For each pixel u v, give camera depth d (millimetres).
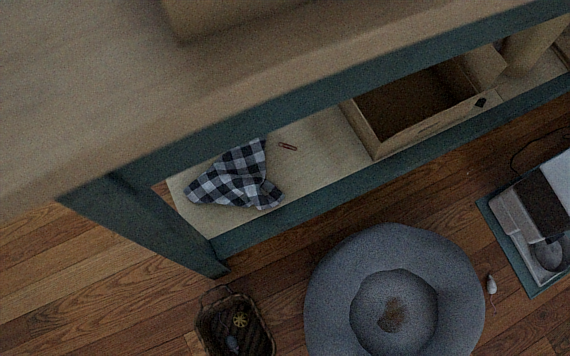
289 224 978
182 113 286
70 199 373
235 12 290
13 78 295
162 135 300
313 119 1059
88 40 305
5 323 1072
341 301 954
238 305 1091
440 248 980
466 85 988
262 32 303
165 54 298
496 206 1128
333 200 986
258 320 1072
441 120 981
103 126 278
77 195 373
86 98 286
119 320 1082
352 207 1187
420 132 987
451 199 1191
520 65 1048
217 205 985
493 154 1239
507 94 1085
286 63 293
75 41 305
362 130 987
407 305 1051
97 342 1060
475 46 529
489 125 1051
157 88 287
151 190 559
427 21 320
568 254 1082
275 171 1013
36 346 1052
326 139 1040
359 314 1043
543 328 1055
